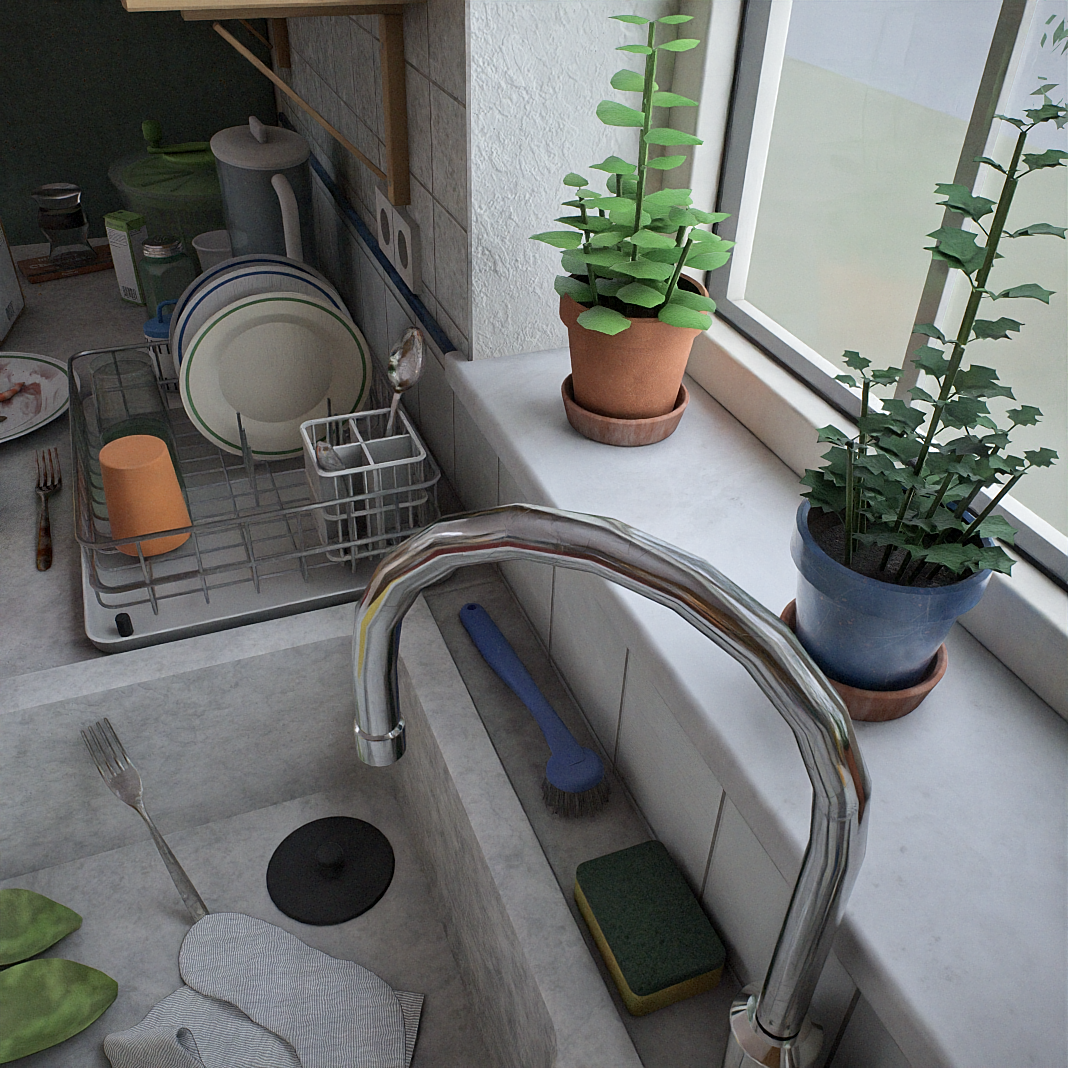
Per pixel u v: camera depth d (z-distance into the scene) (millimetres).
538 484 756
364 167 1151
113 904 847
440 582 932
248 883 867
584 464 778
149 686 811
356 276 1304
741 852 582
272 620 868
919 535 508
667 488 755
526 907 650
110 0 1508
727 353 834
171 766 863
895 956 452
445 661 833
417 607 887
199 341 942
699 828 631
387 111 941
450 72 801
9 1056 728
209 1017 767
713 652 610
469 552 405
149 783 864
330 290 1032
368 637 466
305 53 1344
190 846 894
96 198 1655
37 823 842
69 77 1544
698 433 822
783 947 454
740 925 603
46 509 996
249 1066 738
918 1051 430
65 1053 747
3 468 1071
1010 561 495
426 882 866
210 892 859
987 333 502
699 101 799
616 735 737
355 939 828
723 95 802
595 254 713
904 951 454
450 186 861
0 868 851
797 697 369
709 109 805
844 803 386
